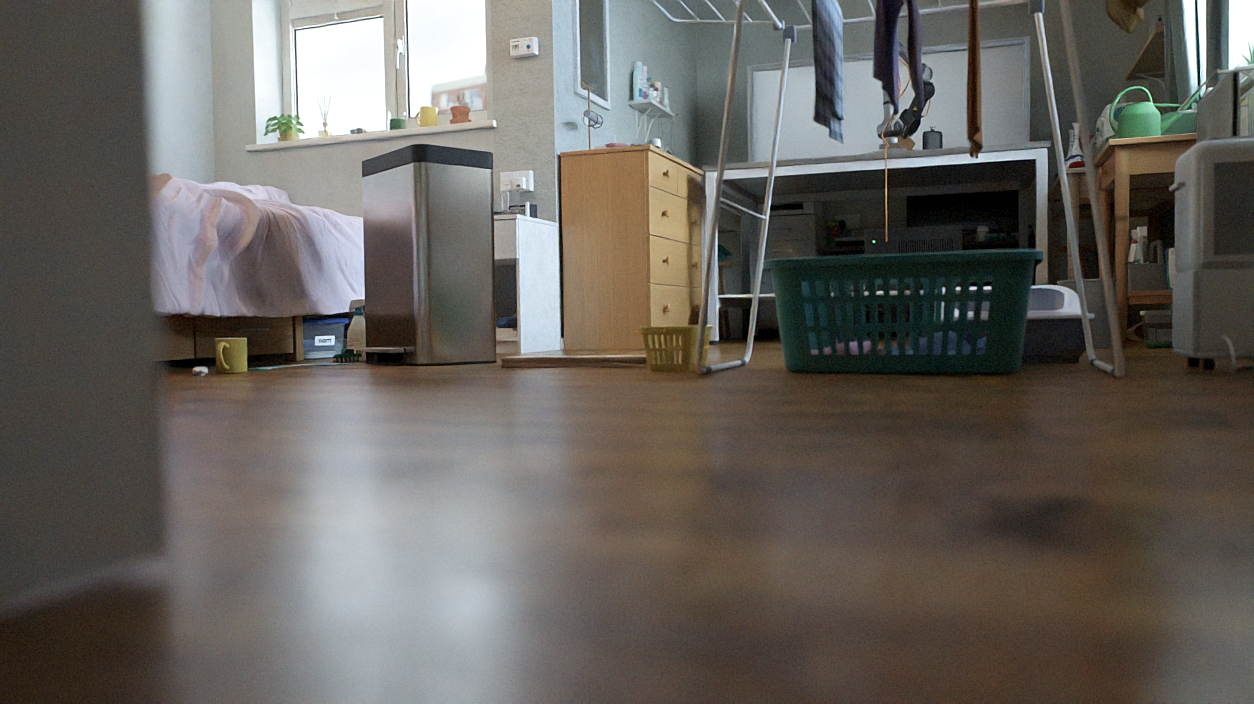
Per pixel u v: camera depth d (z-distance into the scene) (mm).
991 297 1947
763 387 1729
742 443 974
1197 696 320
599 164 3994
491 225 2867
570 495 704
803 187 4980
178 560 528
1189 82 3440
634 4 4979
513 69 4102
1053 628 391
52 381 442
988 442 951
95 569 464
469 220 2815
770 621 406
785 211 5511
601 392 1678
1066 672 343
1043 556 506
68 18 451
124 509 480
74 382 453
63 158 448
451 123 4207
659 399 1513
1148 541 535
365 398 1631
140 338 490
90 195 462
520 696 330
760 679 341
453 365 2784
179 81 4512
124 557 480
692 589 455
